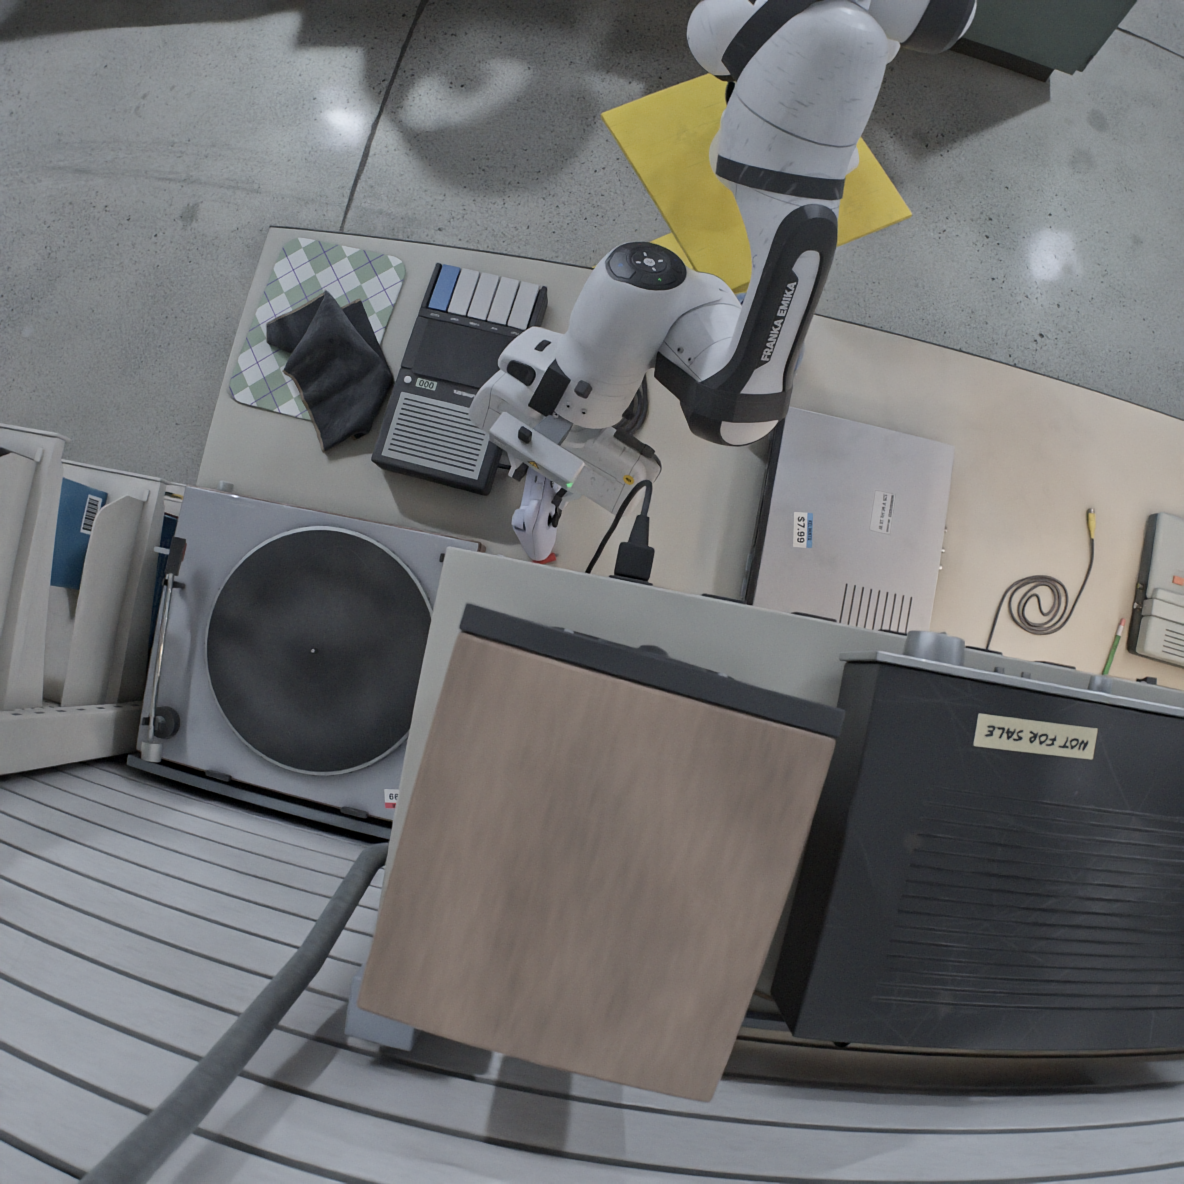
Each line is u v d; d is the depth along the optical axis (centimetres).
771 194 71.8
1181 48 212.9
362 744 104.4
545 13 212.3
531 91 210.1
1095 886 55.2
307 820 111.1
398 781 105.6
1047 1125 51.6
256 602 105.8
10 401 204.6
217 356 204.8
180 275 206.8
